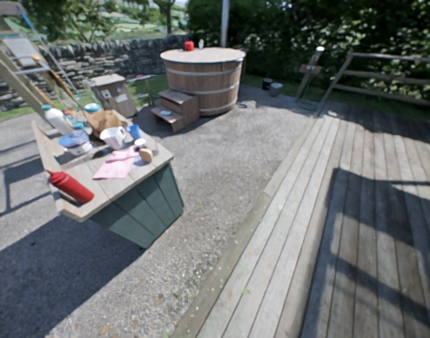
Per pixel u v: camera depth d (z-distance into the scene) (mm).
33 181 1663
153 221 991
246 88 4012
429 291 962
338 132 2368
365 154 1968
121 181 644
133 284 998
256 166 1816
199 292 965
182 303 928
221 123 2607
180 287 985
